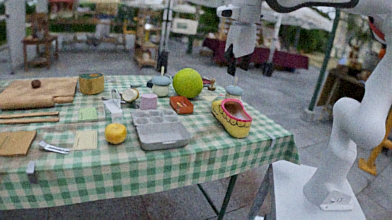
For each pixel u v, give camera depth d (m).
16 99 0.596
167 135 0.648
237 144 0.666
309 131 2.589
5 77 2.702
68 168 0.433
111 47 6.445
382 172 1.820
